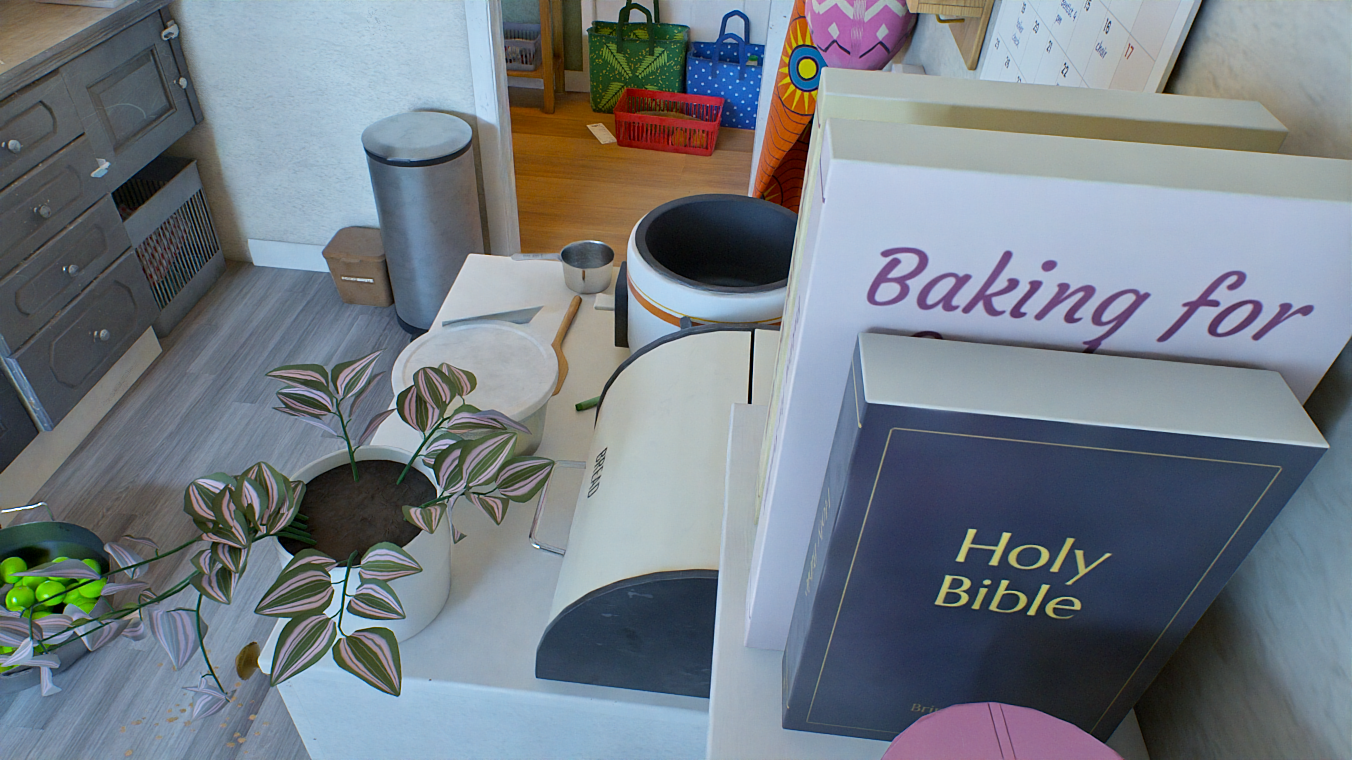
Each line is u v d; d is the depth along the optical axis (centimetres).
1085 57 49.4
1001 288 26.4
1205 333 26.7
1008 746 26.1
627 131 370.8
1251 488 25.5
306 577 66.6
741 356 88.0
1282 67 32.8
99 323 224.2
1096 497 26.4
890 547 28.9
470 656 80.4
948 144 25.4
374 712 83.9
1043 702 33.8
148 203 247.6
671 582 67.4
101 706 174.1
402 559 69.2
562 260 123.6
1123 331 26.9
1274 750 29.5
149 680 178.8
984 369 26.2
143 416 237.8
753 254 116.0
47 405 209.3
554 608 77.0
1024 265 25.8
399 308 267.3
